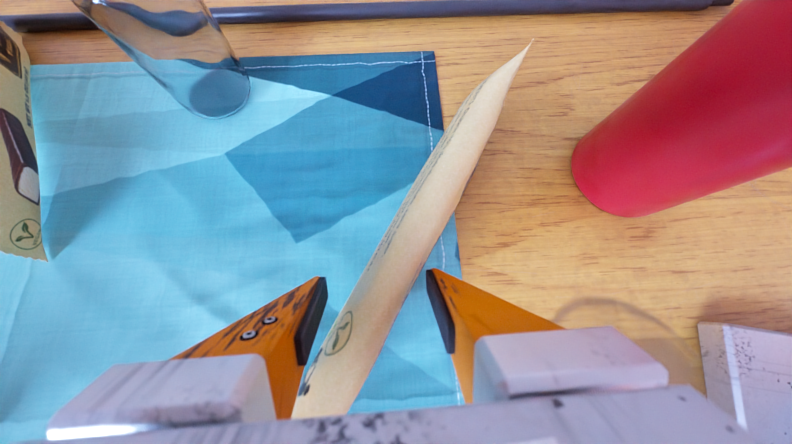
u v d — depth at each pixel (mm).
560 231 144
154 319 129
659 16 188
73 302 131
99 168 151
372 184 149
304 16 178
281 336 59
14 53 156
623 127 118
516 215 146
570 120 163
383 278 77
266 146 156
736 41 79
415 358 125
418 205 83
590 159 138
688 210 148
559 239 143
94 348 125
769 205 149
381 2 178
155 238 140
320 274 136
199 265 136
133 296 132
